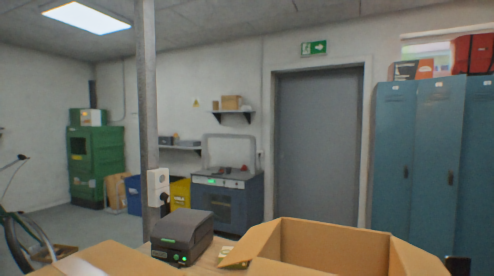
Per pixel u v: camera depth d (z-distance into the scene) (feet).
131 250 2.120
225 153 10.628
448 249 5.736
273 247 2.389
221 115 10.566
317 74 9.423
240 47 9.919
